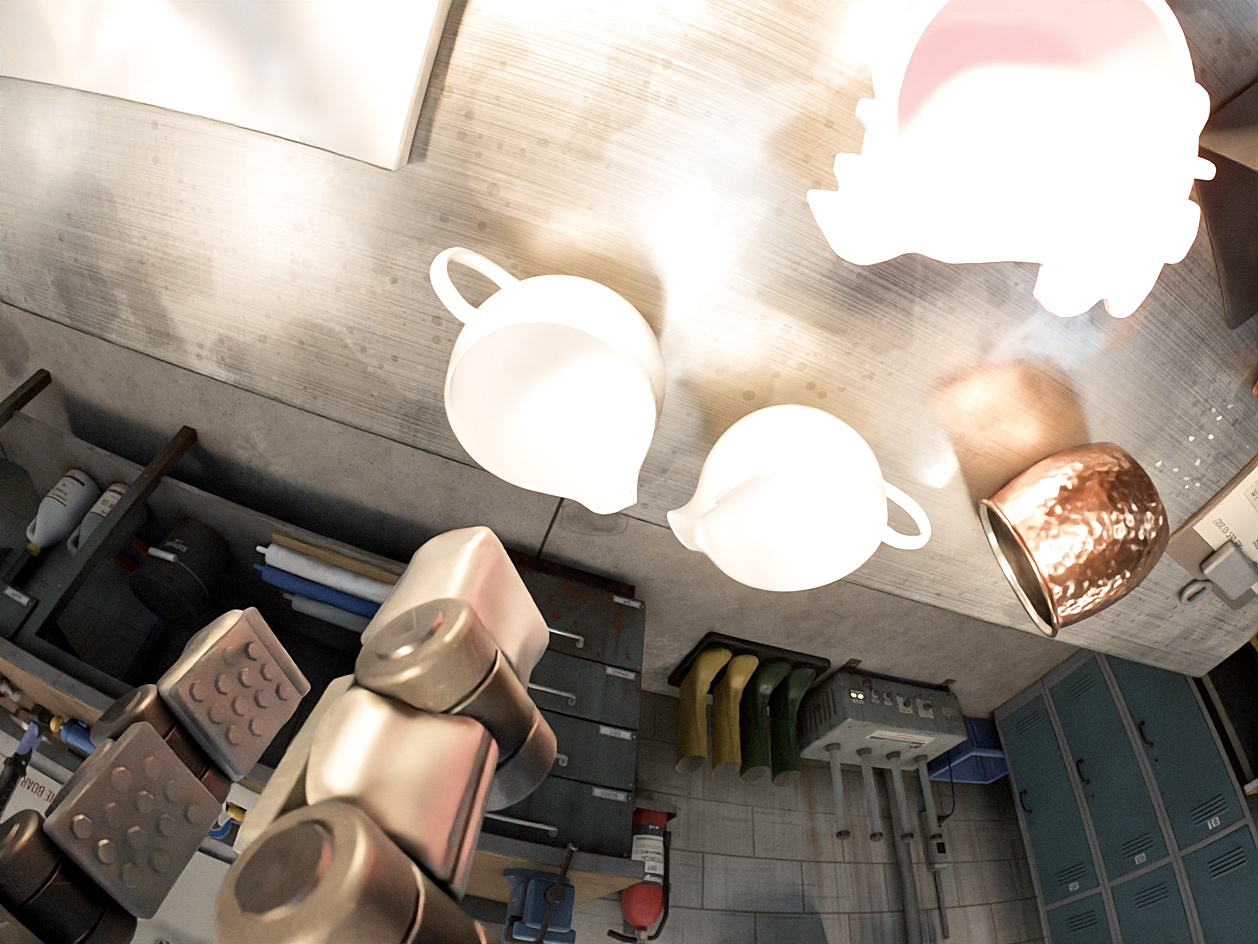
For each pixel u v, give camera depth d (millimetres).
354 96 210
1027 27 169
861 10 186
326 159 241
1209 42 154
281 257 274
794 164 231
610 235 260
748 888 1726
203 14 181
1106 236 180
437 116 228
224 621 79
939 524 357
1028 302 256
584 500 268
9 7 160
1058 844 1628
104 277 283
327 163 242
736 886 1722
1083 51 165
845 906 1747
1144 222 171
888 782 2144
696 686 1958
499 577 69
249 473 1642
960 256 189
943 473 330
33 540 1259
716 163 235
